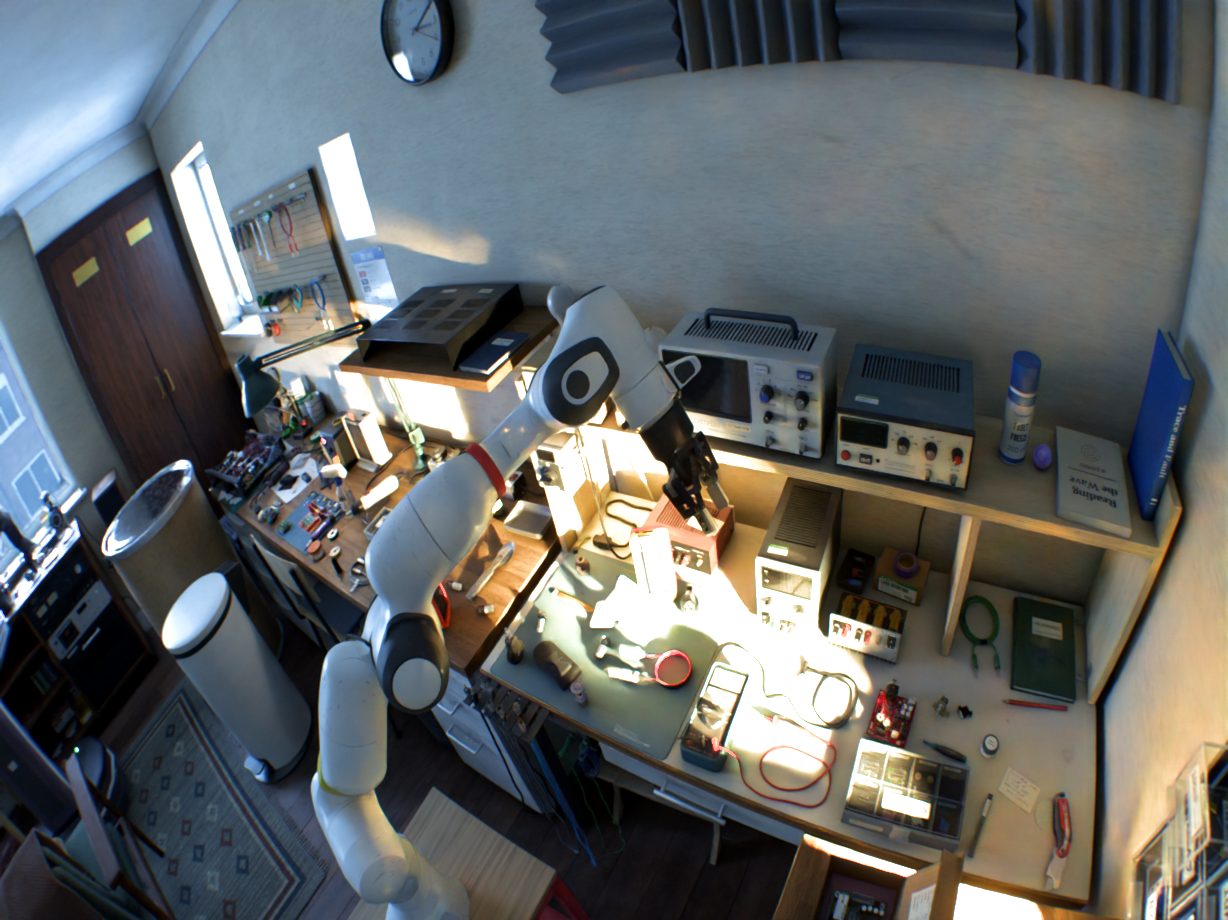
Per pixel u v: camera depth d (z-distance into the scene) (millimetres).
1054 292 784
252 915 1531
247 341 2718
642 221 1175
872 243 942
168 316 2648
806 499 1188
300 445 2329
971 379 862
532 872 1042
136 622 2628
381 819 793
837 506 1153
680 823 1648
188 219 2505
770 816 922
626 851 1616
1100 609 871
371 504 1793
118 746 2171
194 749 2118
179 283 2675
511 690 1218
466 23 1102
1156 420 643
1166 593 639
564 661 1213
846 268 995
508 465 857
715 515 1366
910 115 786
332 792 761
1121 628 740
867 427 859
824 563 1095
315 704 2242
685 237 1144
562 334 792
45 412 2116
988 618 1054
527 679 1226
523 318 1415
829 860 639
